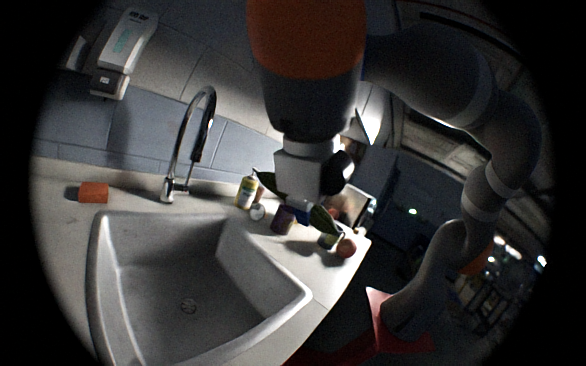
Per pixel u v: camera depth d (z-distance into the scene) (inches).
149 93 11.20
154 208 13.32
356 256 24.57
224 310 13.31
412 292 13.71
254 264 16.66
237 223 19.87
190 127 17.37
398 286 76.60
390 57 5.25
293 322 9.17
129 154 12.11
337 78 4.25
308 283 14.47
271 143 29.75
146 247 11.87
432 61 3.39
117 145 10.40
